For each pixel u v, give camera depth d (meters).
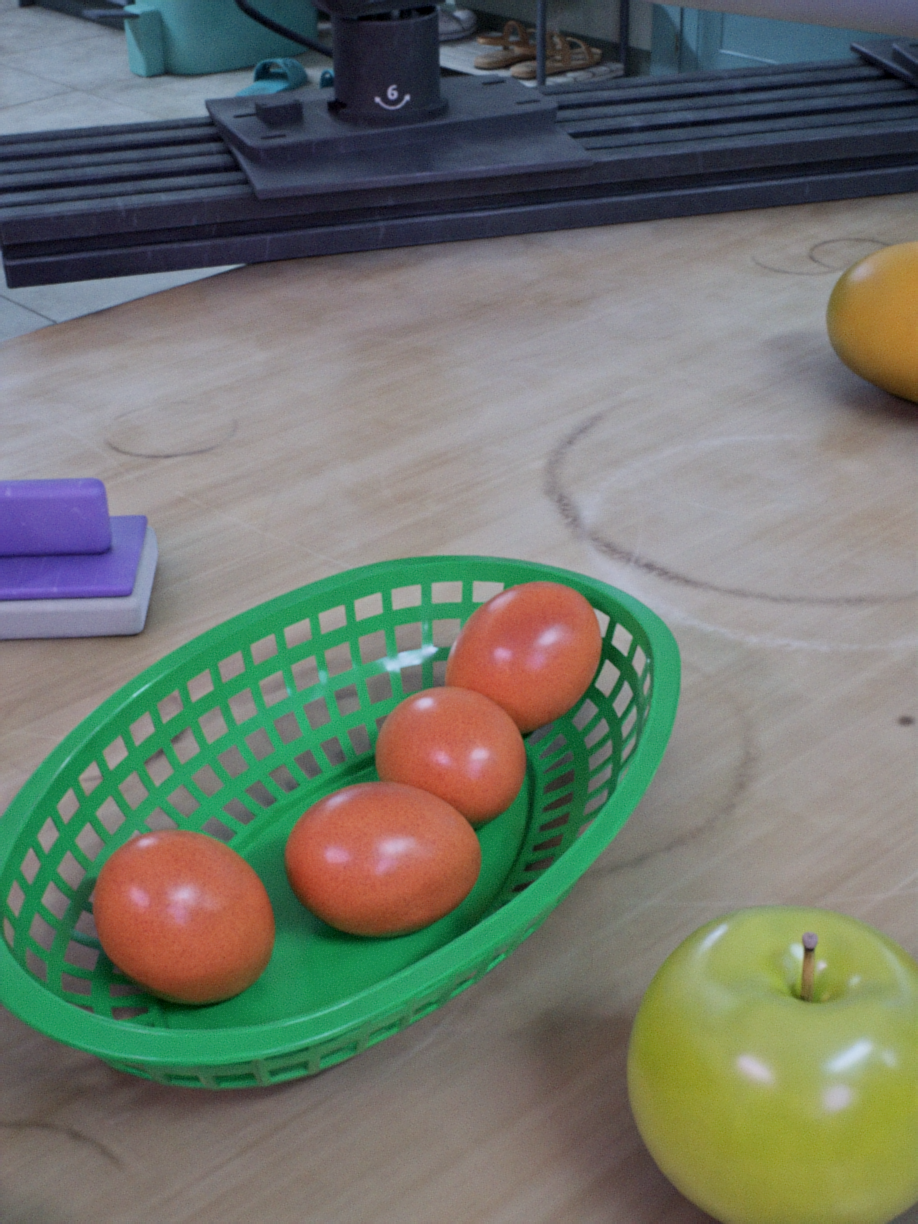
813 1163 0.407
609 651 0.619
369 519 0.773
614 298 0.983
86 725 0.558
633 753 0.573
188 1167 0.472
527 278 1.011
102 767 0.557
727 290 0.990
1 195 1.018
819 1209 0.413
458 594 0.718
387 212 1.049
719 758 0.621
